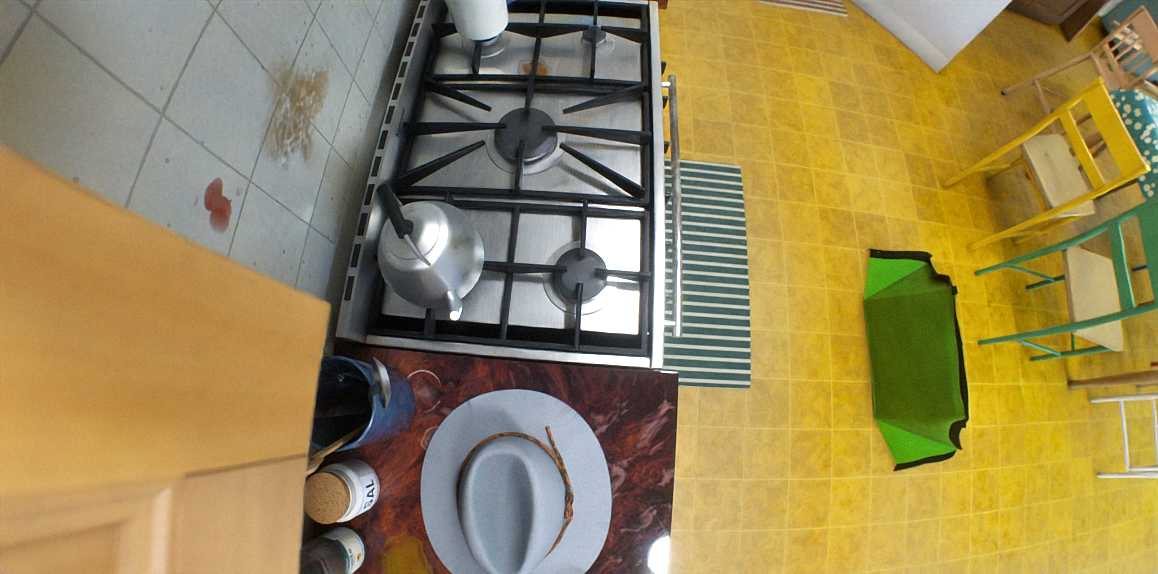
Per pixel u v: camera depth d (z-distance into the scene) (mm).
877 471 1464
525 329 744
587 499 641
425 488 656
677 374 704
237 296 109
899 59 1975
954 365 1114
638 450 676
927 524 1396
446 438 674
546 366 712
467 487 546
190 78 356
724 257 1689
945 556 1356
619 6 915
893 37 2020
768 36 1997
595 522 635
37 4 187
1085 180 1788
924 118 1873
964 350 1569
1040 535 1335
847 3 2083
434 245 599
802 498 1455
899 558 1371
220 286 102
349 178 731
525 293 759
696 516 1456
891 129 1851
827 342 1599
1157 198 789
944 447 1296
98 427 65
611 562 632
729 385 1566
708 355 1594
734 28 2009
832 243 1703
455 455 658
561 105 856
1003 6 1424
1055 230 1706
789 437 1514
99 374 66
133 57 285
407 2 866
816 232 1716
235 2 392
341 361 585
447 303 633
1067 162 1302
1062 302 1605
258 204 499
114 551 72
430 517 643
